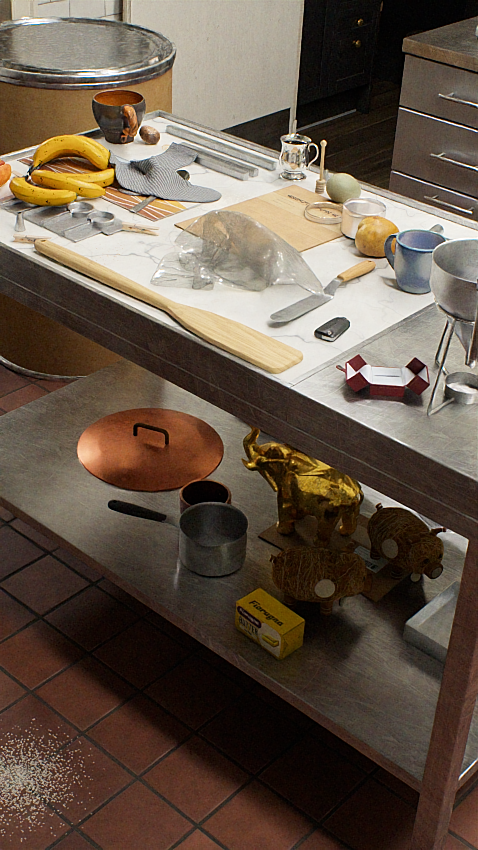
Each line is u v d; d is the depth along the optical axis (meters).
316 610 2.281
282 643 2.140
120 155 2.588
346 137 5.399
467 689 1.790
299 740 2.372
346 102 5.636
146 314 1.947
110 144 2.643
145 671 2.511
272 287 2.080
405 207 2.416
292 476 2.382
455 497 1.629
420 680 2.137
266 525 2.497
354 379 1.753
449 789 1.924
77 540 2.425
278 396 1.795
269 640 2.160
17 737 2.344
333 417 1.731
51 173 2.342
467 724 1.859
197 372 1.903
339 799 2.253
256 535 2.467
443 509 1.653
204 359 1.879
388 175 5.022
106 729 2.371
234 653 2.172
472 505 1.614
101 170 2.503
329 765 2.321
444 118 3.488
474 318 1.644
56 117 3.058
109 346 2.037
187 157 2.567
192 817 2.202
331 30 5.226
